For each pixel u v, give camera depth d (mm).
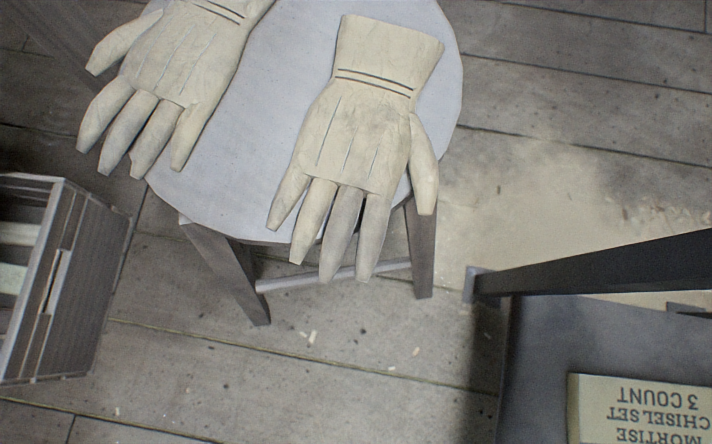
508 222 1047
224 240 504
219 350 983
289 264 1029
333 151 397
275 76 448
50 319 816
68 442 939
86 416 952
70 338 878
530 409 783
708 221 1043
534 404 785
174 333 992
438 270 1024
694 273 382
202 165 426
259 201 417
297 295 1012
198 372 972
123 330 994
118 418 950
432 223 562
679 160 1086
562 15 1186
